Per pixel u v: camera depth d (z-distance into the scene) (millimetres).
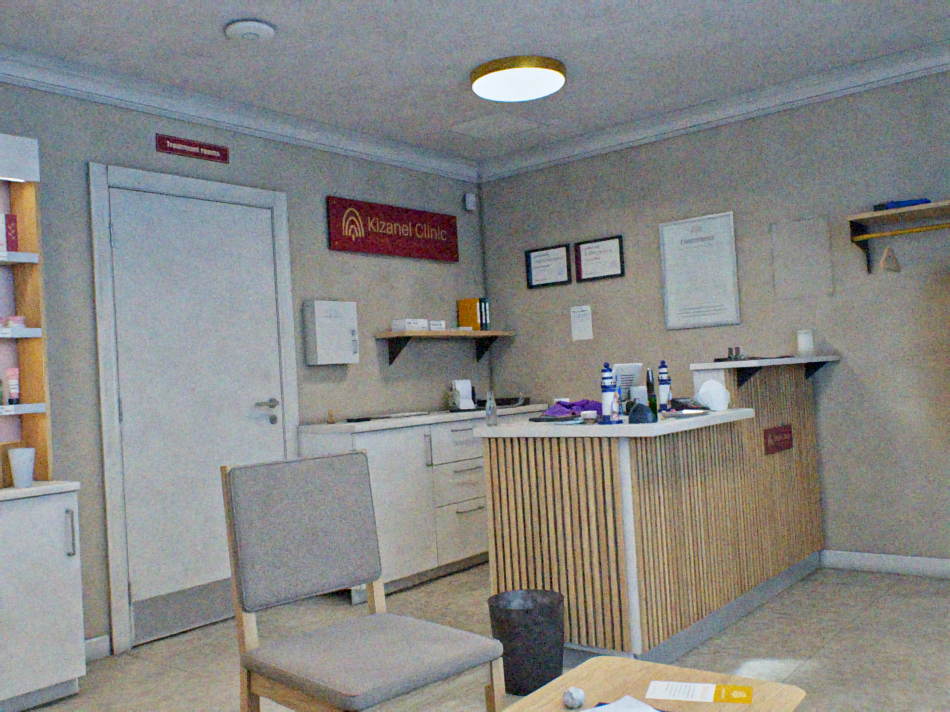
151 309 4002
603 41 3827
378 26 3520
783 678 2997
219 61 3790
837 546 4506
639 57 4052
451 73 4113
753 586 3794
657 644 3101
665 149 5076
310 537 2228
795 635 3453
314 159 4827
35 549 3120
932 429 4214
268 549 2138
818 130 4526
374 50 3771
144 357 3960
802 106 4575
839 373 4483
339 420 4850
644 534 3076
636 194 5201
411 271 5382
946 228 4159
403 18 3457
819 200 4530
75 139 3778
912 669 3008
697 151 4951
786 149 4632
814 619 3648
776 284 4680
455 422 4917
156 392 3995
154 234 4037
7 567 3043
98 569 3738
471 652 1983
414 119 4802
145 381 3957
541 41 3784
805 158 4571
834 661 3133
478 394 5815
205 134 4290
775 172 4672
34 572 3112
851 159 4426
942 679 2901
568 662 3246
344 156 5005
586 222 5425
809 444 4469
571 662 3238
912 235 4254
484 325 5576
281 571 2153
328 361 4684
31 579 3103
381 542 4414
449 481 4846
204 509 4151
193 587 4079
